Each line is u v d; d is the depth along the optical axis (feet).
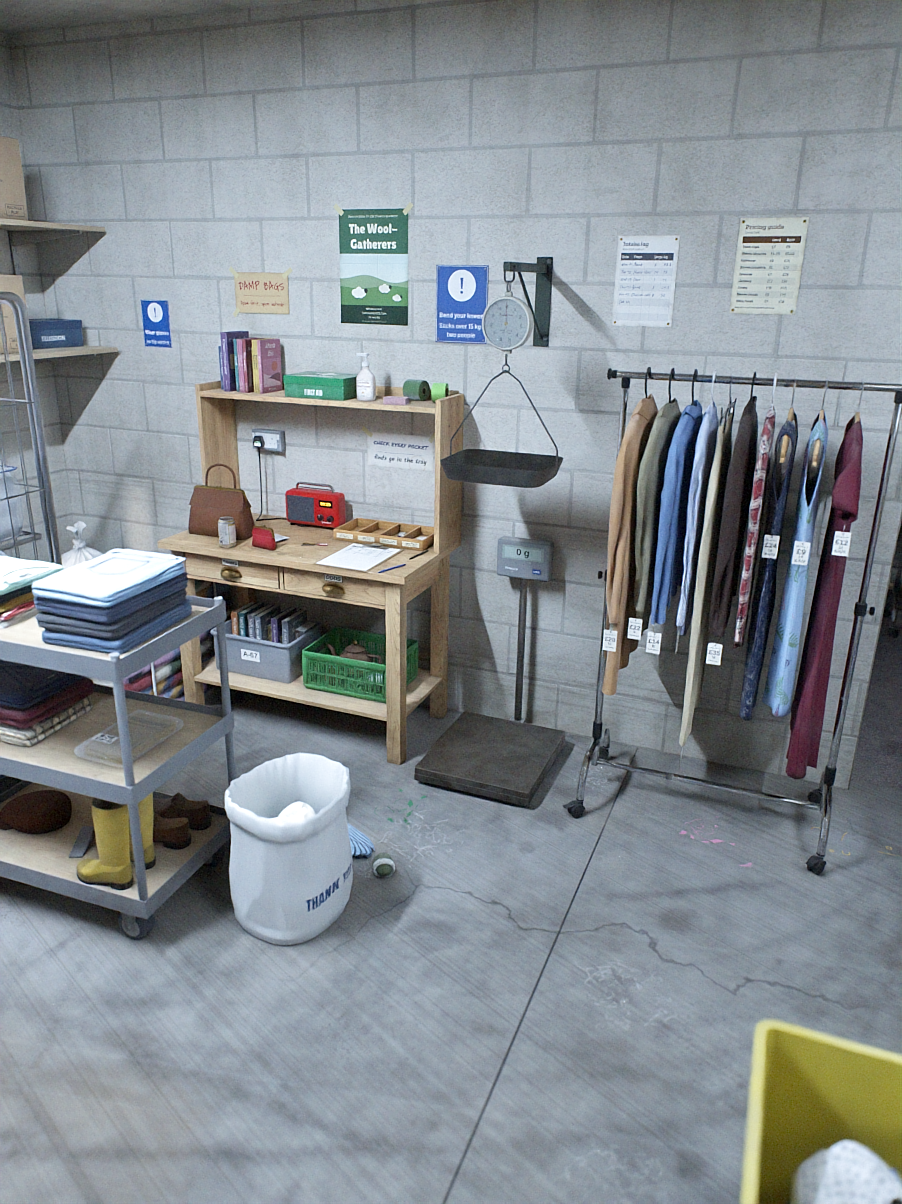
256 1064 7.169
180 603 8.450
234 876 8.431
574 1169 6.363
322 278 11.761
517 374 11.152
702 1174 6.343
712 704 11.509
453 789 11.057
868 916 8.947
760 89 9.245
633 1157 6.456
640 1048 7.368
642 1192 6.211
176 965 8.182
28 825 9.103
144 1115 6.726
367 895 9.139
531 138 10.238
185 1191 6.176
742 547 10.754
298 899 8.205
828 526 9.391
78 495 14.575
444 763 11.132
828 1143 5.154
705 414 9.003
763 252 9.684
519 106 10.182
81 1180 6.243
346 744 12.087
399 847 9.916
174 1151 6.454
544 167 10.277
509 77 10.128
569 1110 6.811
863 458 9.943
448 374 11.497
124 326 13.200
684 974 8.160
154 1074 7.069
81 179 12.701
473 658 12.668
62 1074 7.061
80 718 9.056
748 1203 4.111
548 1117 6.752
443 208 10.866
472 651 12.638
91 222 12.861
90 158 12.536
